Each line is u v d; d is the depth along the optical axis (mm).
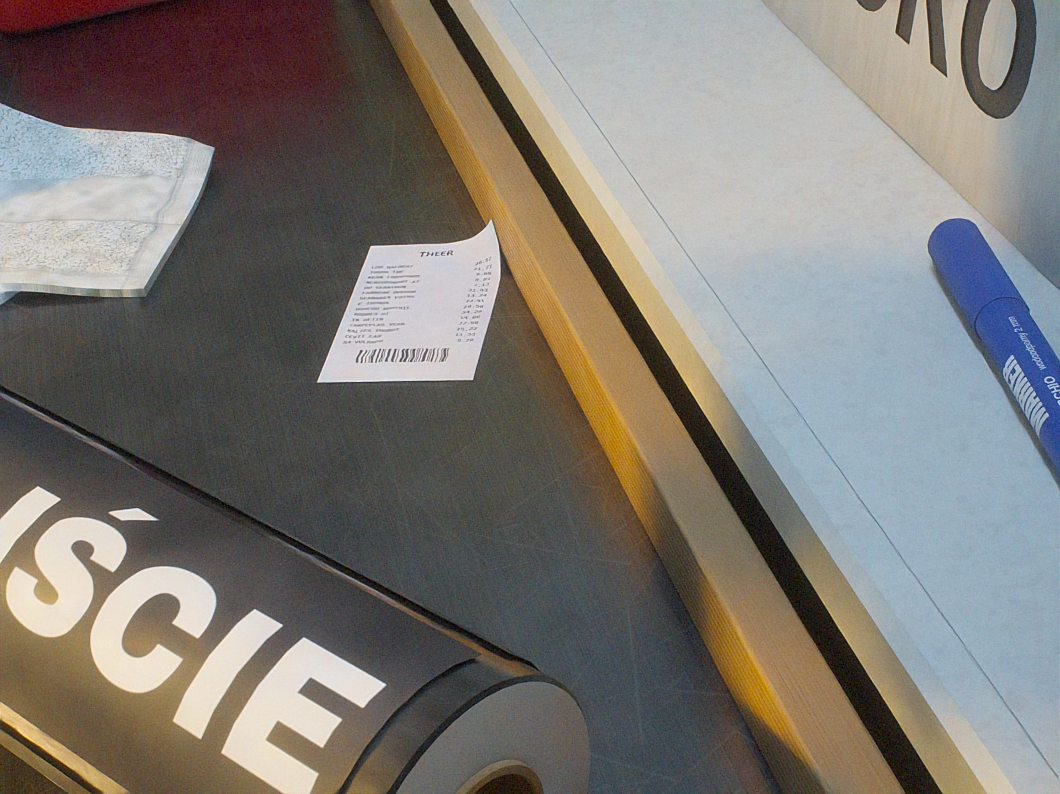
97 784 442
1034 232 553
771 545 569
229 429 645
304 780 393
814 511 472
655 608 541
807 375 521
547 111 689
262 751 402
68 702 440
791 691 458
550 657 529
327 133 837
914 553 452
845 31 669
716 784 481
